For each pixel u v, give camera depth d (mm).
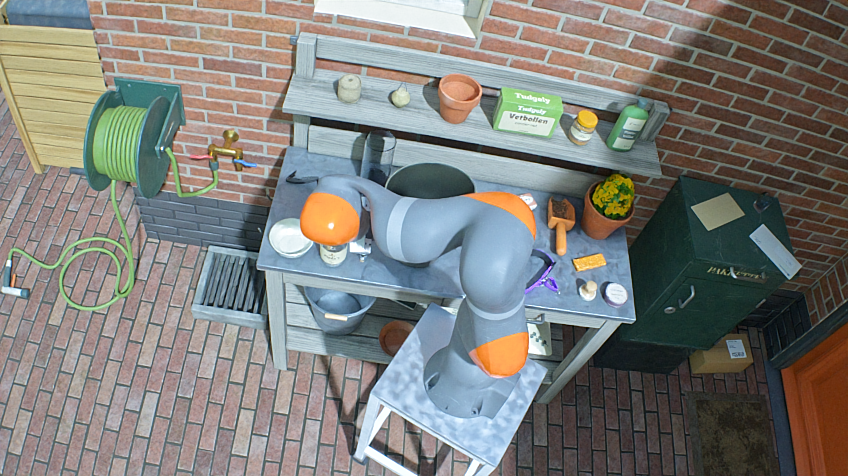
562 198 2354
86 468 2271
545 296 2104
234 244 2906
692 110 2074
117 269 2784
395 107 1986
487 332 1502
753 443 2877
